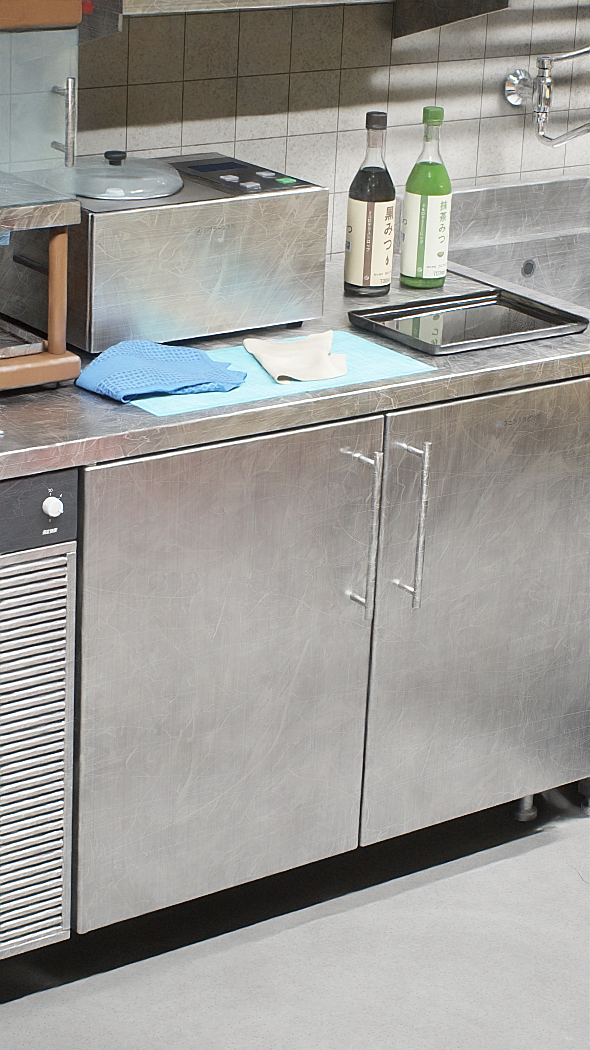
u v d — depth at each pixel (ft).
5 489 9.565
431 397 10.755
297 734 10.896
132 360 10.389
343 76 12.536
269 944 11.165
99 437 9.739
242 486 10.261
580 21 13.402
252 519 10.350
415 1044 10.419
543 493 11.370
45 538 9.754
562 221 13.614
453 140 13.116
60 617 9.953
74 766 10.250
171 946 11.106
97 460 9.766
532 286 13.474
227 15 11.989
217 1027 10.474
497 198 13.268
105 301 10.656
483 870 11.941
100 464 9.802
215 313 11.052
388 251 11.967
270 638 10.621
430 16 12.384
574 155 13.686
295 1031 10.473
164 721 10.402
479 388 10.914
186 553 10.190
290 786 10.969
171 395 10.294
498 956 11.158
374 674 11.072
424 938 11.283
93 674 10.090
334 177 12.704
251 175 11.382
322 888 11.692
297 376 10.626
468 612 11.313
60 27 9.757
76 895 10.432
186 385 10.275
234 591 10.413
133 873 10.562
